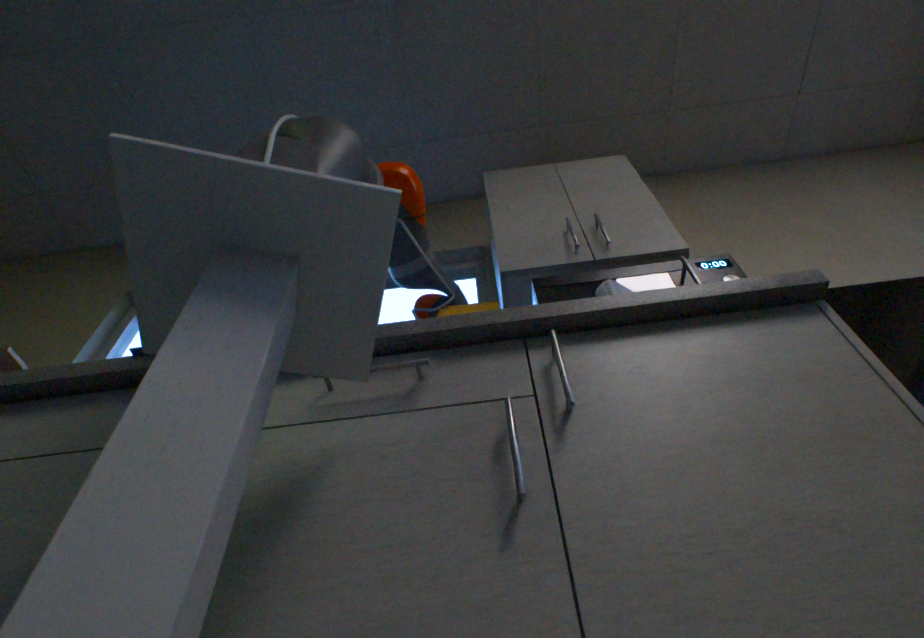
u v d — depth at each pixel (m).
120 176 0.634
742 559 0.660
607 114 2.506
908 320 1.659
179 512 0.422
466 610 0.649
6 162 2.459
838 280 1.942
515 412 0.876
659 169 2.693
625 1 2.220
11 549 0.781
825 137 2.643
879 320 1.672
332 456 0.848
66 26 2.145
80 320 2.266
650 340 0.970
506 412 0.824
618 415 0.849
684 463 0.771
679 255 1.626
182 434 0.475
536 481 0.775
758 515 0.700
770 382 0.866
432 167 2.611
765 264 2.059
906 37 2.377
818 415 0.808
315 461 0.844
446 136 2.522
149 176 0.636
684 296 0.990
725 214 2.360
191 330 0.570
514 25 2.250
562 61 2.350
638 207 1.825
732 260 1.303
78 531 0.394
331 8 2.164
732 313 1.001
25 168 2.482
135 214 0.665
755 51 2.374
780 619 0.605
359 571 0.701
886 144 2.686
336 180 0.657
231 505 0.503
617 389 0.890
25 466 0.899
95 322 2.243
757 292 0.985
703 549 0.674
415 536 0.730
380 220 0.692
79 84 2.279
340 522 0.758
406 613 0.654
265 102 2.374
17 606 0.351
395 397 0.930
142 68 2.257
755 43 2.353
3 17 2.113
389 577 0.690
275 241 0.701
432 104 2.428
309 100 2.382
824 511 0.694
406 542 0.725
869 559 0.644
